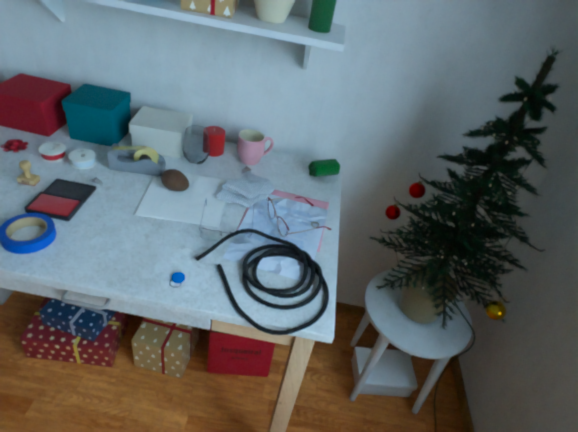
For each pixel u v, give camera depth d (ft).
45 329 4.978
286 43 4.124
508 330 4.727
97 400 4.801
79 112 4.134
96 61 4.478
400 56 4.063
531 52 3.896
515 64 3.975
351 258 5.688
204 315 3.001
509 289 4.872
